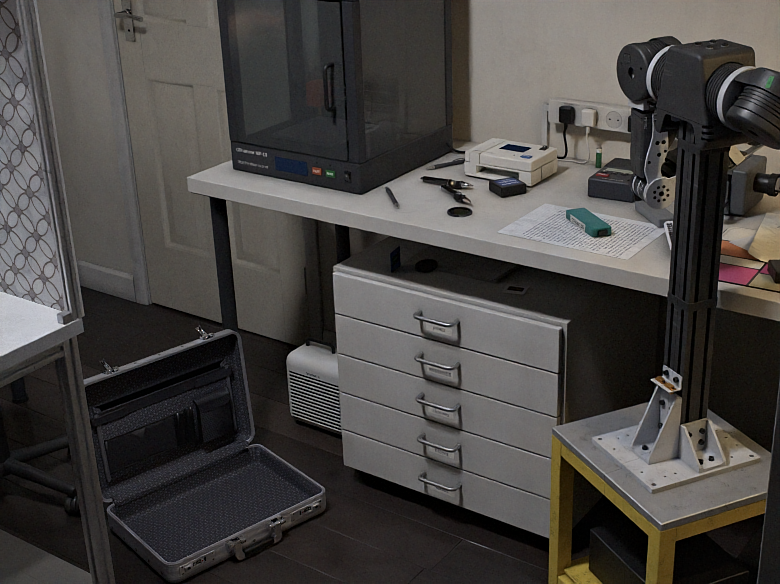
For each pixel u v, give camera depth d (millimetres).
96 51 3779
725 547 2683
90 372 3608
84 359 3692
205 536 2785
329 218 2617
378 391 2791
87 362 3672
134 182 3895
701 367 2098
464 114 3032
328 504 2899
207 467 2979
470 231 2435
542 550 2696
